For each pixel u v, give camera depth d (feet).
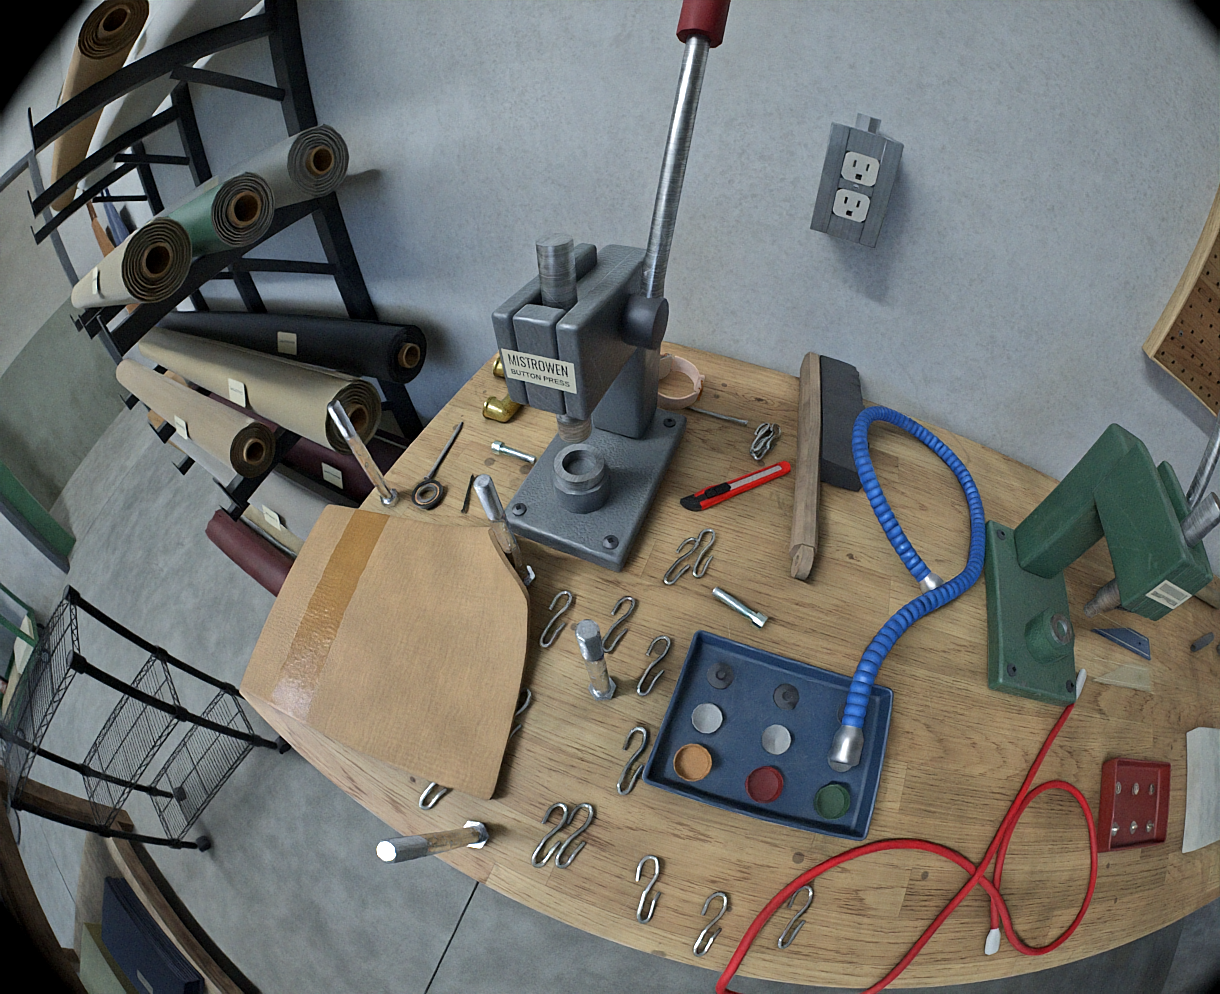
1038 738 0.879
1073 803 0.726
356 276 2.226
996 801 0.795
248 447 1.779
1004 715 0.941
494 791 0.847
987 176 0.893
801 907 0.710
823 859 0.777
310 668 0.993
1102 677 0.944
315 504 2.804
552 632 1.122
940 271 1.234
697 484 1.422
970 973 0.496
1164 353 0.818
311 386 1.792
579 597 1.184
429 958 2.196
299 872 2.430
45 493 4.332
